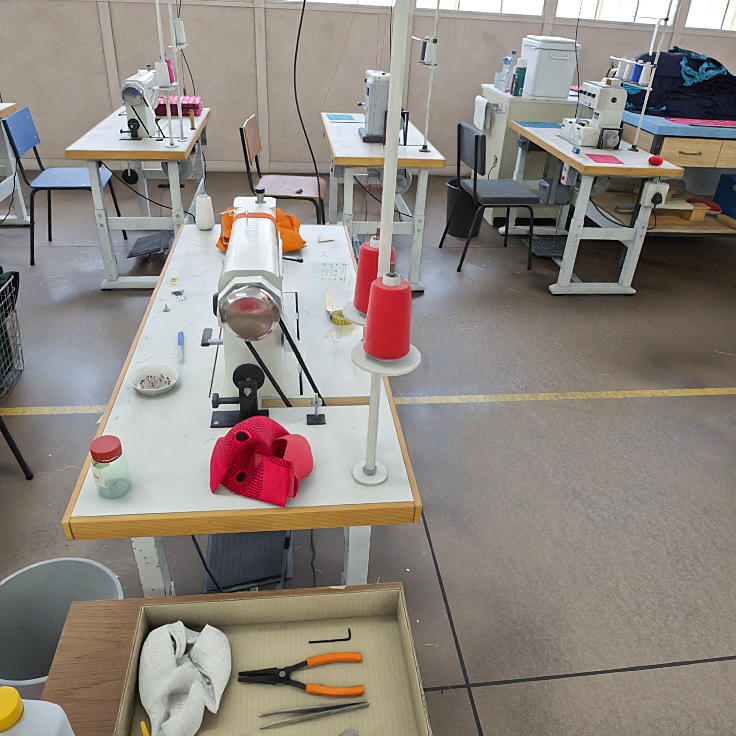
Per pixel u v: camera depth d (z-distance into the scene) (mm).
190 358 1312
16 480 2022
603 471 2217
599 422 2474
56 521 1881
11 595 1307
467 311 3271
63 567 1352
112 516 919
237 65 4966
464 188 3767
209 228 1968
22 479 2028
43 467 2083
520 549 1885
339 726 795
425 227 4392
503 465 2218
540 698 1481
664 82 3801
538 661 1566
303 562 1801
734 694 1508
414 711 818
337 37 4945
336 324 1475
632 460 2278
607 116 3361
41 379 2530
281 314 1142
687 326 3260
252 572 1634
